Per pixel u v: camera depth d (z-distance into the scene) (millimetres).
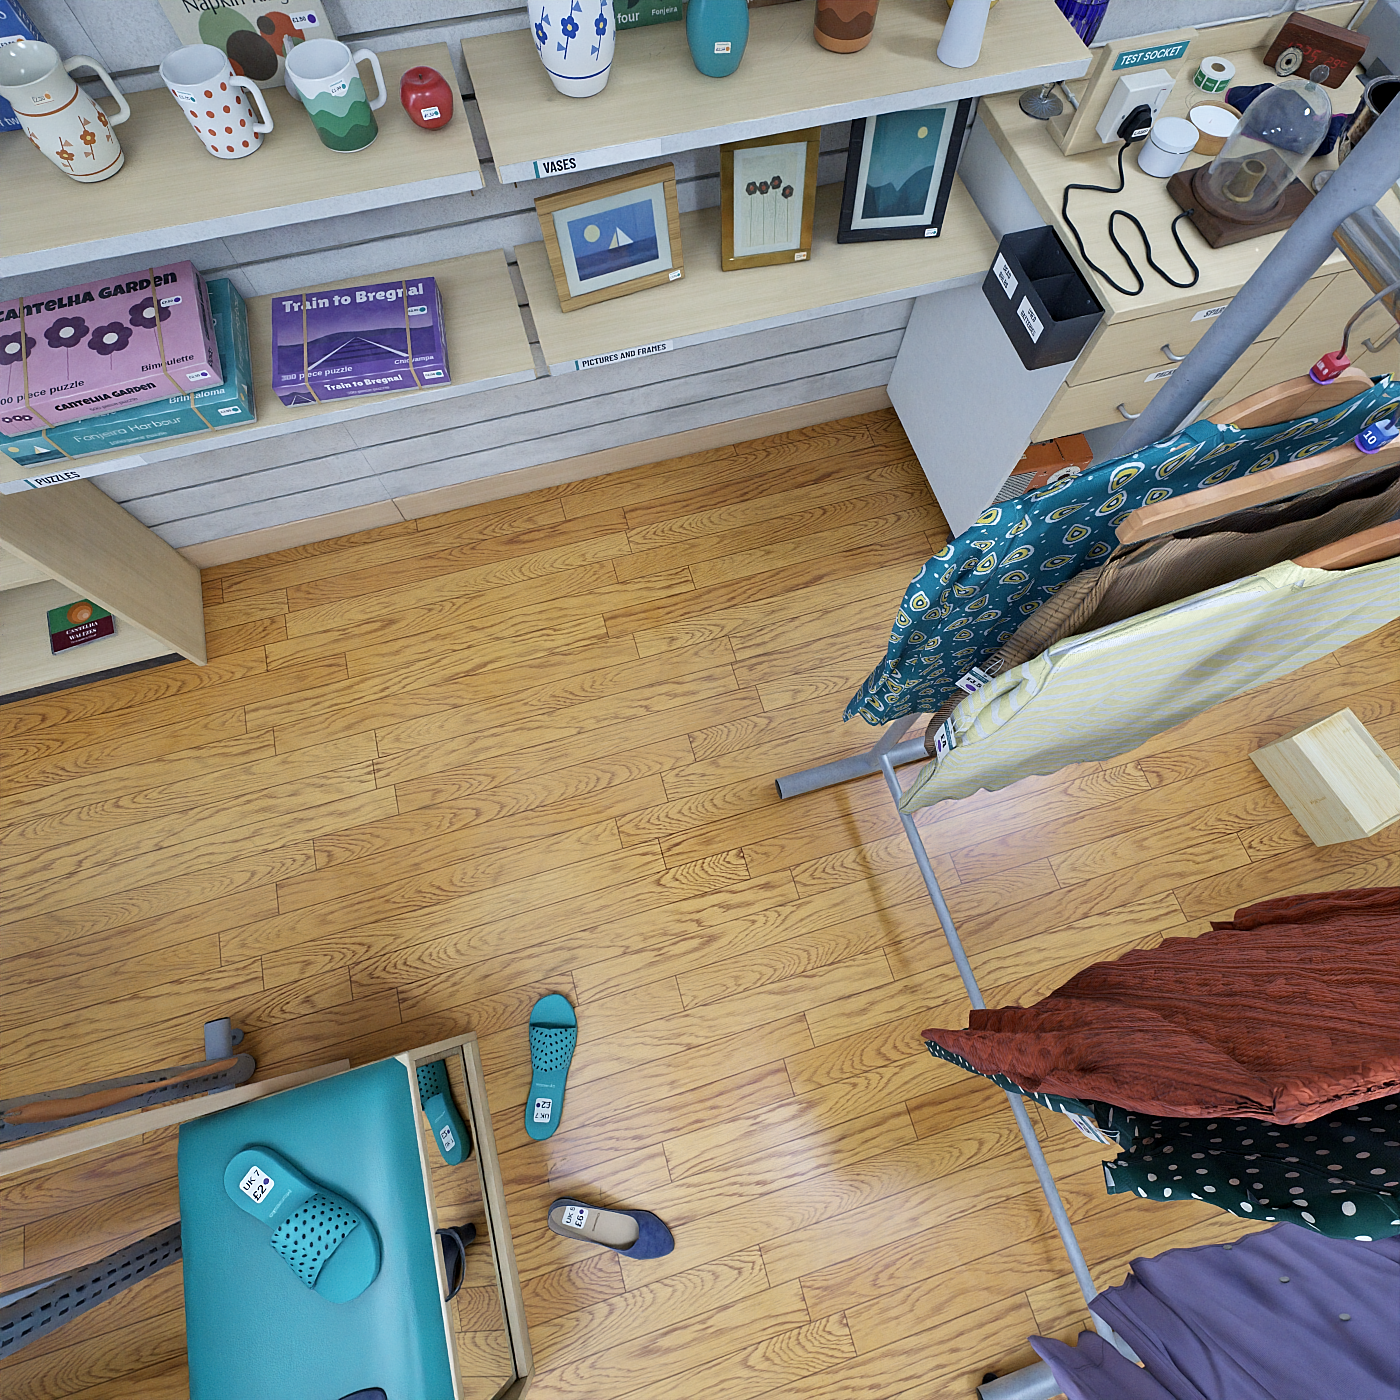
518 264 1413
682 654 1947
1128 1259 1512
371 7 1049
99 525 1632
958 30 1071
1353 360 1632
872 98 1083
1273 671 837
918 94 1097
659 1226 1498
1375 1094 433
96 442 1224
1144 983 798
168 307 1217
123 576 1667
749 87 1085
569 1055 1587
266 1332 1076
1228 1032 591
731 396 1996
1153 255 1288
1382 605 664
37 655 1797
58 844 1751
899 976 1687
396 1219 1127
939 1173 1557
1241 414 536
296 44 1028
